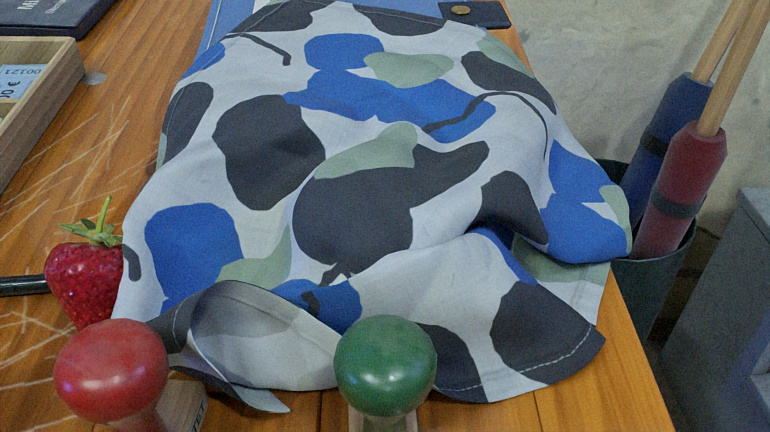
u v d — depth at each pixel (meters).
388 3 0.424
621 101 0.905
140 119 0.398
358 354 0.184
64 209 0.332
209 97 0.327
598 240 0.292
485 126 0.302
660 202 0.726
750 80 0.890
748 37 0.587
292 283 0.251
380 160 0.262
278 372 0.238
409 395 0.180
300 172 0.309
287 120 0.305
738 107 0.918
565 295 0.292
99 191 0.344
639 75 0.879
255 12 0.404
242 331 0.235
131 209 0.273
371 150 0.271
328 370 0.235
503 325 0.248
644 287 0.795
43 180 0.350
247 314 0.231
